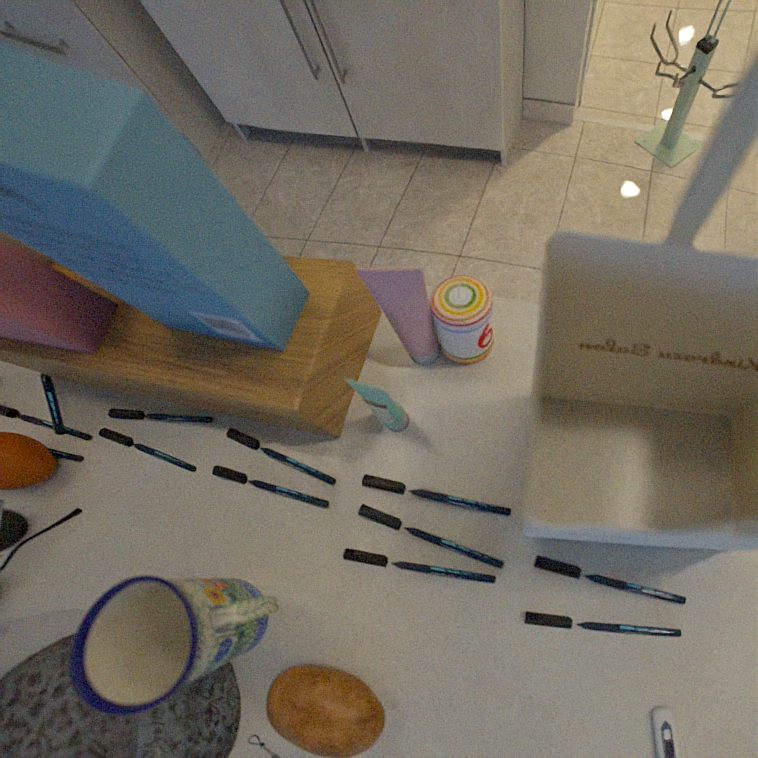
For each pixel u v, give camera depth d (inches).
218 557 14.46
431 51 40.61
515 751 12.73
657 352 10.92
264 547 14.49
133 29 47.63
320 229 53.21
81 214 6.95
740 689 12.85
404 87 44.91
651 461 14.70
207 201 7.96
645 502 14.40
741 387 12.32
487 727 12.94
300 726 10.73
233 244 8.95
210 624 10.20
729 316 8.67
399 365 15.83
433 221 52.54
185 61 48.58
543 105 54.10
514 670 13.34
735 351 10.19
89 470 15.43
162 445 15.55
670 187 52.86
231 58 46.55
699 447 14.75
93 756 10.18
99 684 9.44
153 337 12.66
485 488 14.70
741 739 12.49
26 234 8.55
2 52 6.69
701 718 12.71
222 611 10.13
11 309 10.66
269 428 15.50
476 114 46.59
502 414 15.26
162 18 45.14
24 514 14.70
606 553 14.08
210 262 8.48
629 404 15.16
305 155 56.80
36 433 15.89
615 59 59.12
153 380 12.31
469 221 52.29
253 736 13.02
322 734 10.84
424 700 13.20
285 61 45.14
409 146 55.79
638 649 13.33
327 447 15.23
